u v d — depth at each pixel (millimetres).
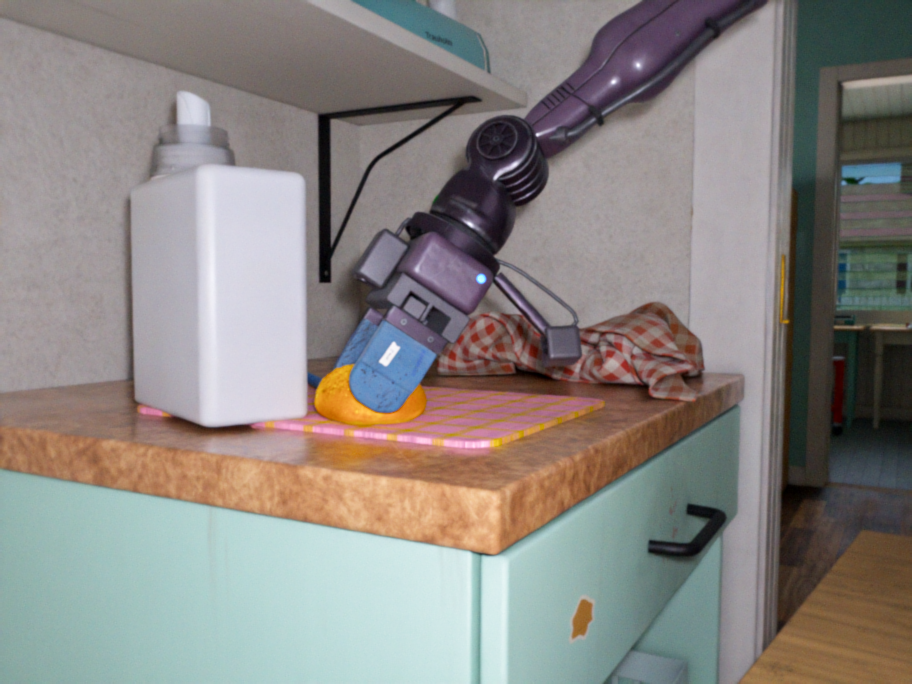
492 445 481
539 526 417
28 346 744
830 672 466
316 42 775
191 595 480
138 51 807
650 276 986
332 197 1124
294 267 547
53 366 767
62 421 564
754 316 917
